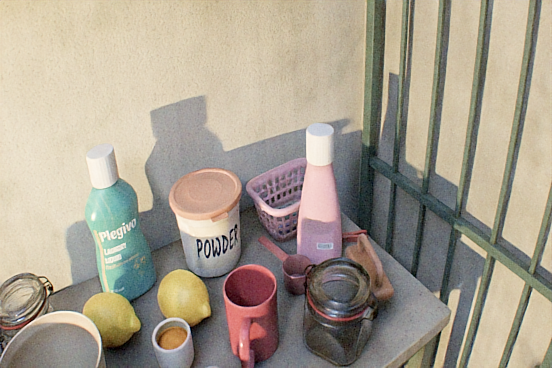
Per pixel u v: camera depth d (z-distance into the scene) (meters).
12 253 0.700
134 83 0.734
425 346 0.721
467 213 0.845
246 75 0.856
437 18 0.790
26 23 0.595
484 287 0.801
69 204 0.737
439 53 0.765
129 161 0.779
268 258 0.827
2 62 0.592
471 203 0.830
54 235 0.738
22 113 0.637
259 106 0.899
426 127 0.892
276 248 0.791
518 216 0.733
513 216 0.743
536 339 0.744
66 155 0.705
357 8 0.952
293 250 0.842
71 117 0.689
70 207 0.740
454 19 0.755
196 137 0.842
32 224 0.707
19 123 0.639
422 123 0.899
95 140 0.728
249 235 0.882
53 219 0.728
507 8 0.650
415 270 0.980
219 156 0.886
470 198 0.829
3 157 0.640
